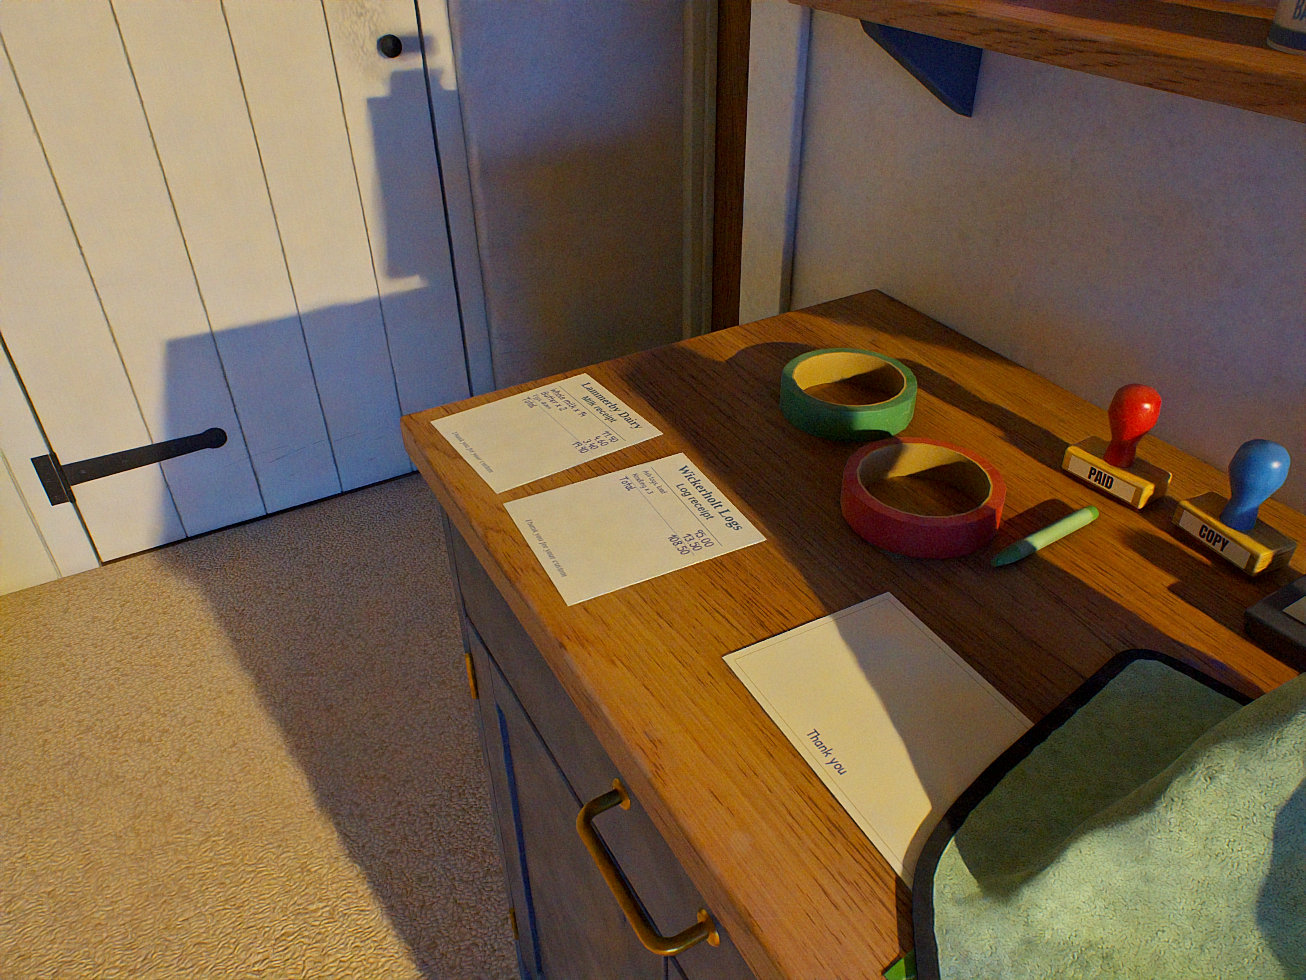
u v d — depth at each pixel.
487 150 1.708
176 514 1.778
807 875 0.393
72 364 1.567
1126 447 0.587
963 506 0.597
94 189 1.463
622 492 0.611
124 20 1.380
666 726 0.457
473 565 0.703
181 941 1.178
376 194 1.671
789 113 0.880
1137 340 0.654
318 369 1.775
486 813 1.320
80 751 1.415
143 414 1.661
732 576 0.545
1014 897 0.373
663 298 2.055
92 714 1.473
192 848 1.282
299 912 1.206
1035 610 0.520
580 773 0.609
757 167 0.947
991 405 0.695
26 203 1.430
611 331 2.030
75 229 1.476
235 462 1.784
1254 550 0.528
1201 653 0.493
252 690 1.508
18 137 1.386
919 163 0.779
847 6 0.612
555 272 1.895
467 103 1.655
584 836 0.515
